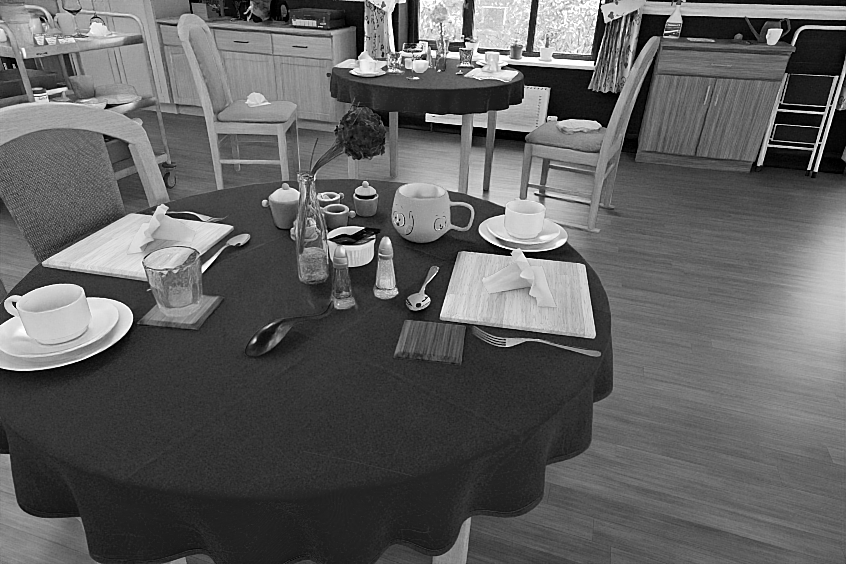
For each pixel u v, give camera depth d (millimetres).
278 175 3843
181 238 1142
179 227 1145
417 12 4851
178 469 647
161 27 4875
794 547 1449
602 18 4208
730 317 2397
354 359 834
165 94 5146
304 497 622
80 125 1282
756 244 3051
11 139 1178
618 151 3294
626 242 3034
